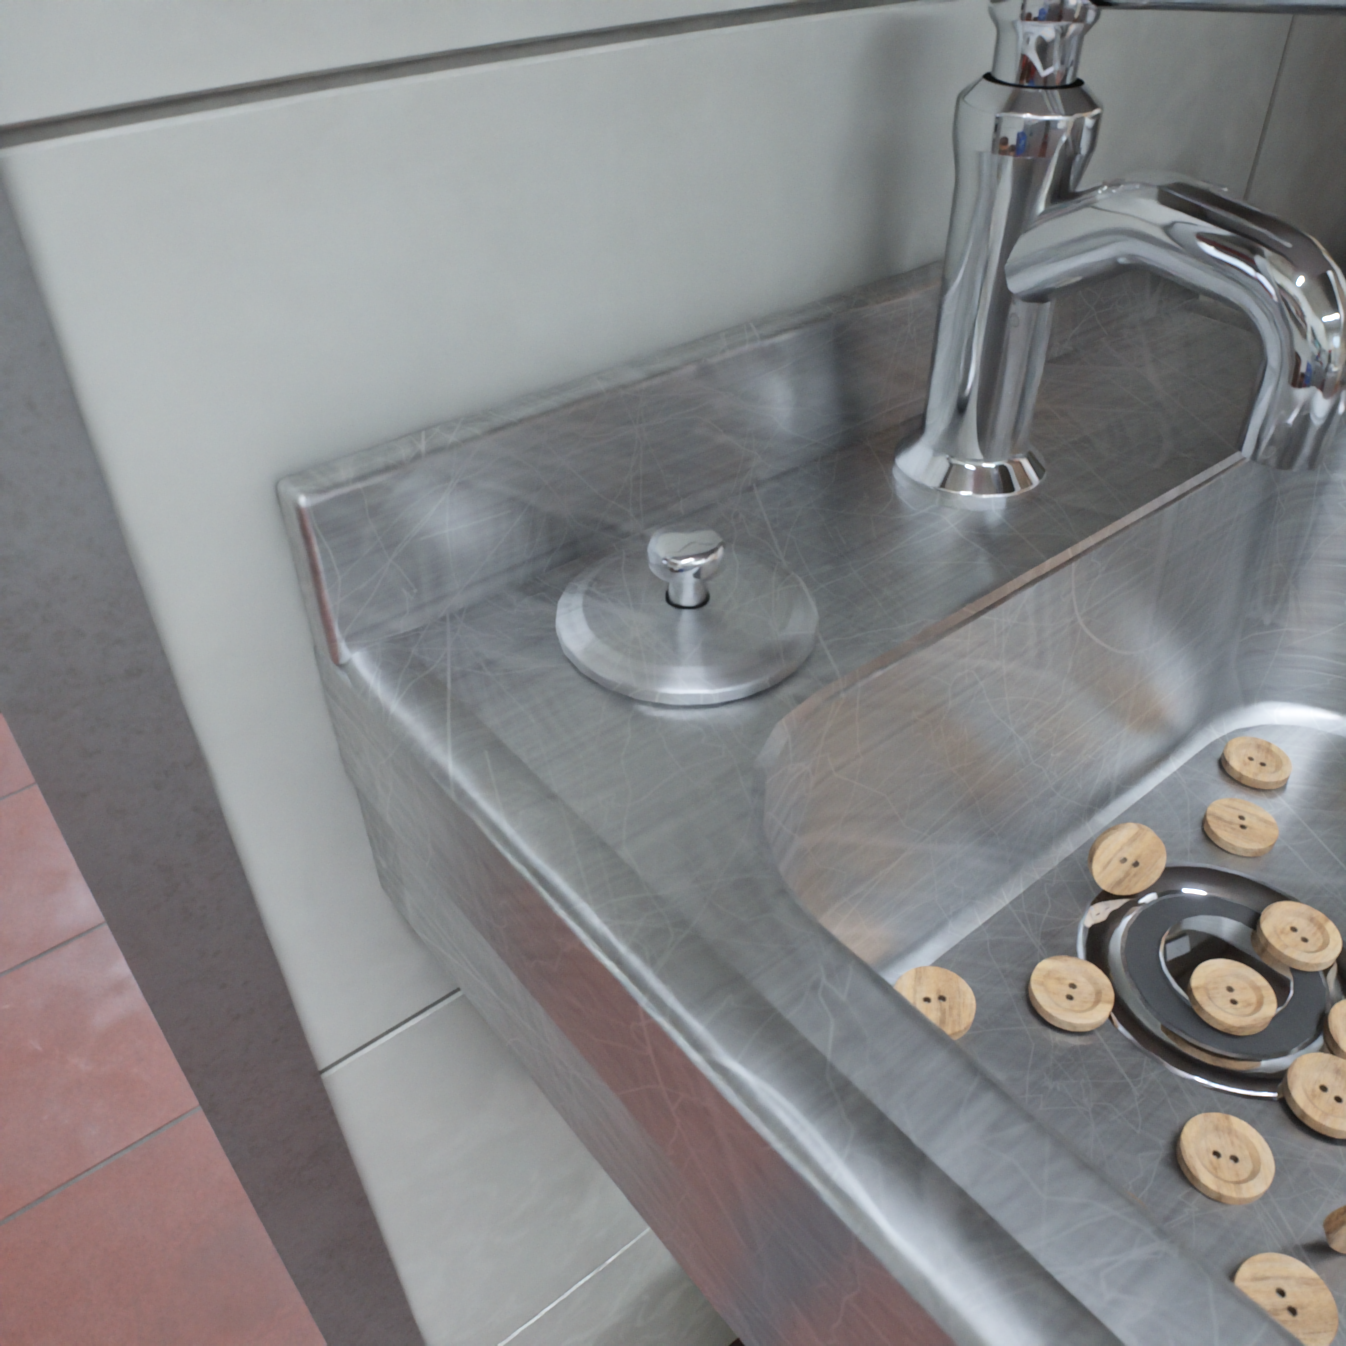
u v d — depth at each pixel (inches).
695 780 9.86
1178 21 15.65
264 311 9.60
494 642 11.42
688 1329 30.54
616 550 12.70
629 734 10.32
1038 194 11.33
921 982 13.68
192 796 11.44
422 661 11.19
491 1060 17.61
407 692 10.72
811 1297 7.83
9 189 7.95
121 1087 45.06
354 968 14.50
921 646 11.48
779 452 13.81
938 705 12.12
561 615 11.43
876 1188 6.93
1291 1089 12.39
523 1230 21.23
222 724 11.40
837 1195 6.95
